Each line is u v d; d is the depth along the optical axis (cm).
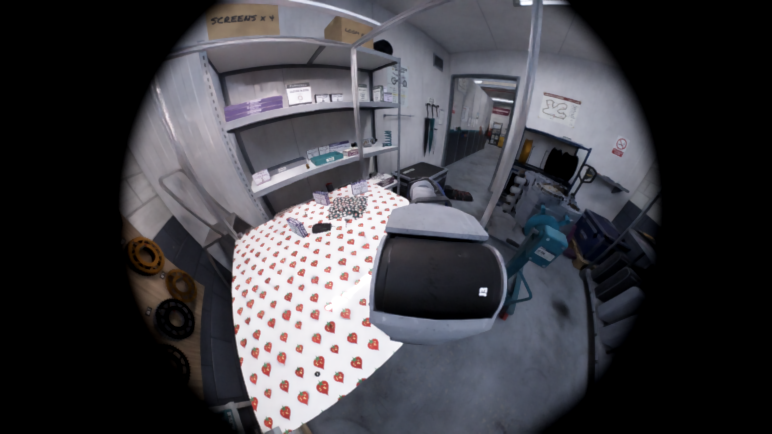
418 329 6.7
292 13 40.8
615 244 50.2
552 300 78.9
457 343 73.4
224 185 71.7
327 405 15.4
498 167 224.5
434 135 246.2
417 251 7.9
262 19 23.3
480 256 7.3
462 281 6.5
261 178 72.9
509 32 73.5
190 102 30.9
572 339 44.4
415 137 218.0
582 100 73.7
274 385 16.1
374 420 34.8
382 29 39.2
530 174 70.6
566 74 72.5
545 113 123.9
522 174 72.5
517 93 139.7
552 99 106.0
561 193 48.8
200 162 51.6
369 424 32.5
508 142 191.0
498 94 648.2
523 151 150.4
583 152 101.9
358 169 169.1
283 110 57.7
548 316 69.1
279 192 111.4
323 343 28.9
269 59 49.5
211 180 62.2
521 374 42.8
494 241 135.4
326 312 36.9
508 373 46.8
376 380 56.4
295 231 63.1
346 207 79.9
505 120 707.1
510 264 68.3
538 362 44.4
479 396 40.2
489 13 57.2
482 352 64.2
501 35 84.5
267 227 68.7
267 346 24.3
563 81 81.0
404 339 9.4
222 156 63.4
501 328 75.0
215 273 69.1
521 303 87.0
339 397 17.6
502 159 212.7
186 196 49.0
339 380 21.3
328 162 98.0
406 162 230.6
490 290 6.0
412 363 65.5
